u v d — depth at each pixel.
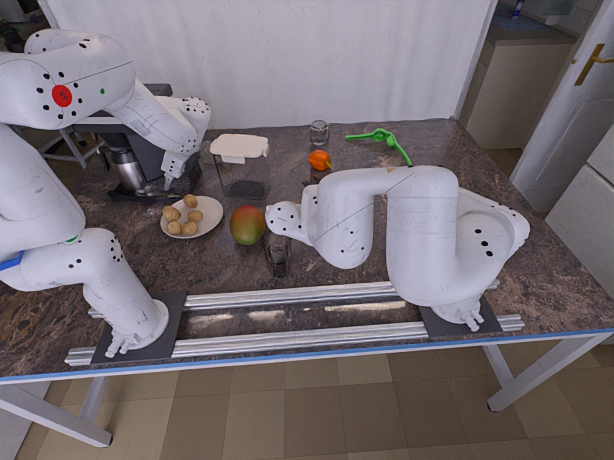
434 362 1.502
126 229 1.045
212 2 1.168
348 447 1.267
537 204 2.154
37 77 0.351
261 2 1.179
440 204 0.359
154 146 0.981
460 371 1.471
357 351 0.761
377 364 1.498
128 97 0.560
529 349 1.540
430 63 1.379
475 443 1.271
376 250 0.966
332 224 0.436
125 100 0.558
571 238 1.570
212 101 1.429
